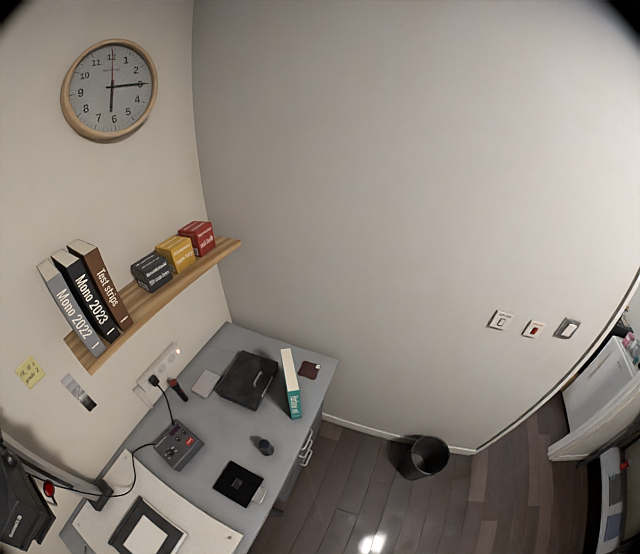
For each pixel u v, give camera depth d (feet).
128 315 1.620
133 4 0.744
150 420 2.458
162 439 2.146
